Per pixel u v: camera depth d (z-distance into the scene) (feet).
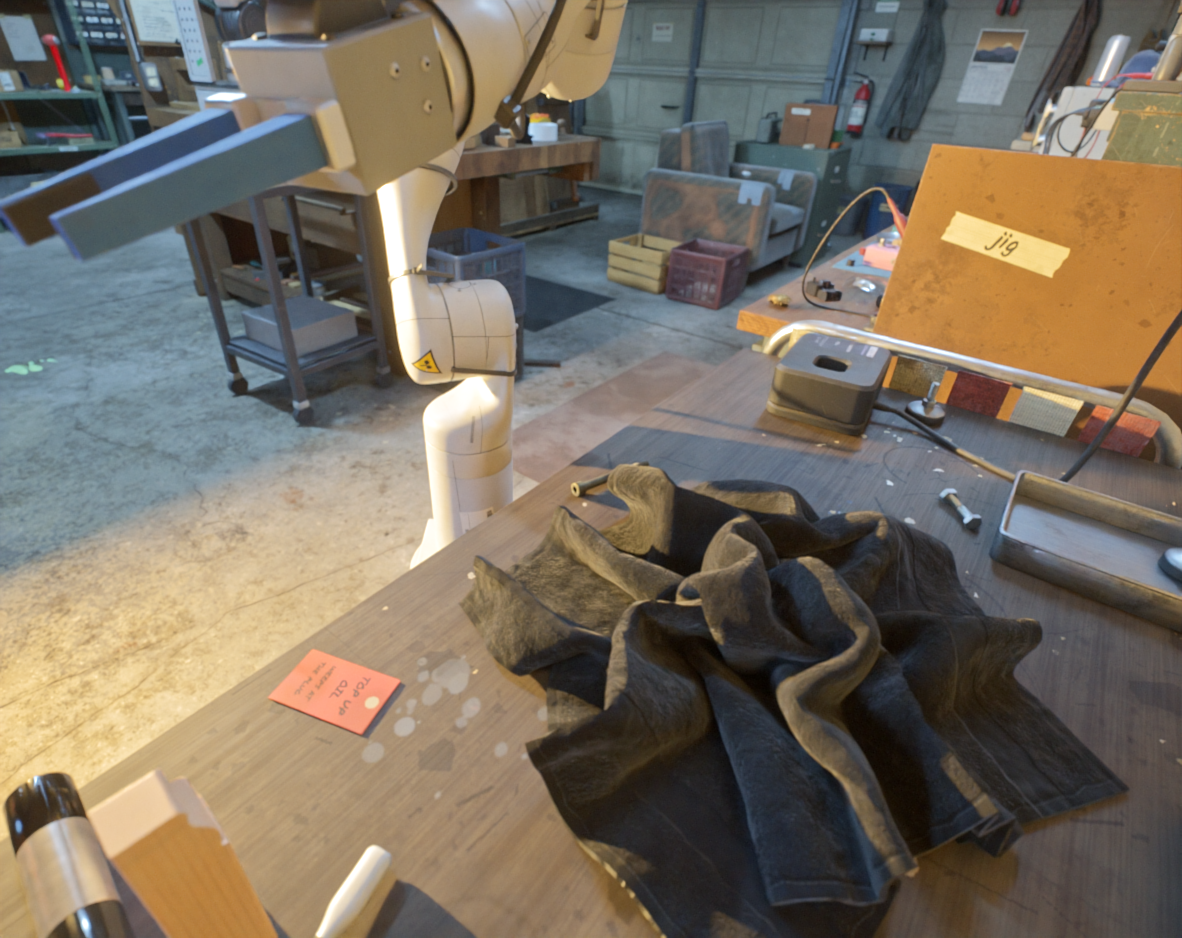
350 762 1.137
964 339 3.035
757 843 0.999
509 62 1.090
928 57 14.694
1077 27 12.910
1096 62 13.244
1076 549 1.707
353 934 0.916
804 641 1.202
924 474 2.022
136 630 4.723
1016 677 1.350
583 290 12.046
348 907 0.910
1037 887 1.001
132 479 6.350
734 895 0.962
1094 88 7.106
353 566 5.391
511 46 1.088
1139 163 2.452
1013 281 2.833
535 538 1.685
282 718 1.206
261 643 4.661
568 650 1.253
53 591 5.026
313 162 0.838
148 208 0.704
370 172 0.924
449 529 2.282
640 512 1.673
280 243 11.714
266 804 1.068
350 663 1.316
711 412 2.332
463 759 1.149
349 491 6.306
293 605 4.989
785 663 1.259
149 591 5.063
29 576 5.157
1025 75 13.991
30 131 14.996
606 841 1.013
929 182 2.884
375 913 0.939
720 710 1.166
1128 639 1.453
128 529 5.697
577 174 8.028
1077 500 1.834
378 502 6.169
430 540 2.579
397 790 1.096
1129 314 2.637
